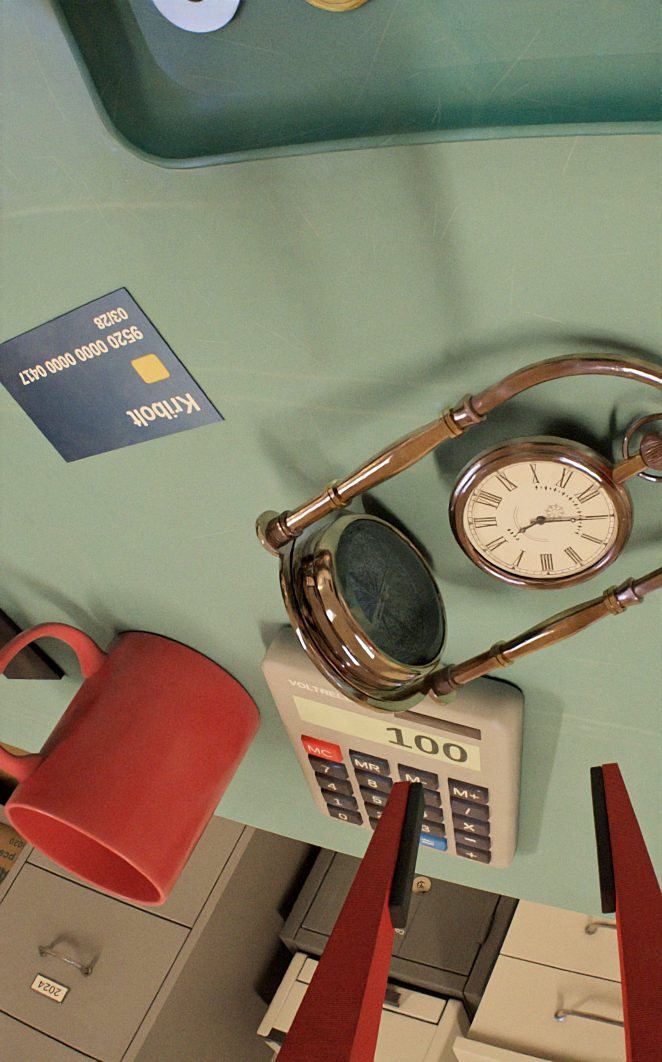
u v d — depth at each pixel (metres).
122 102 0.234
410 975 1.866
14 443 0.386
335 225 0.251
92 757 0.408
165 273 0.287
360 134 0.212
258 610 0.400
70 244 0.293
